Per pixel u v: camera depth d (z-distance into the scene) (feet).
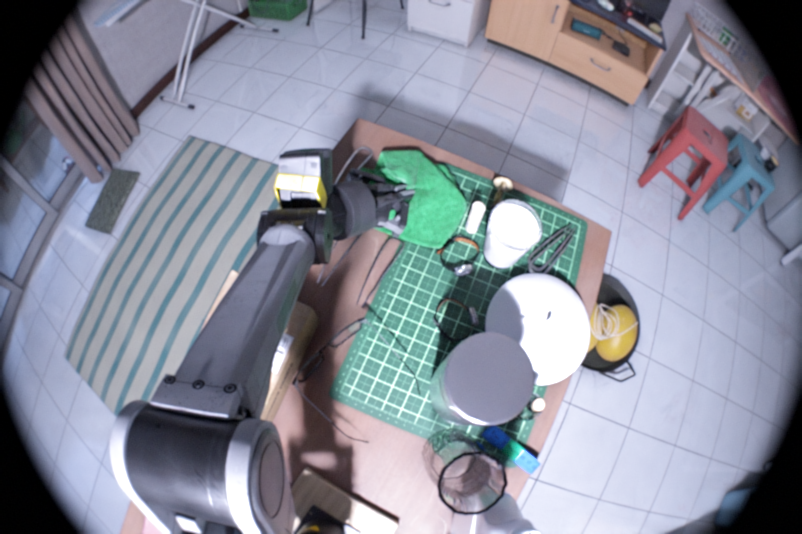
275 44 6.422
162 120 5.652
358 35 6.491
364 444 1.670
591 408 3.982
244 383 0.603
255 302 0.802
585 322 1.762
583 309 1.798
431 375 1.797
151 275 4.484
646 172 5.047
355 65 6.083
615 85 5.668
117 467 0.408
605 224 4.957
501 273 2.006
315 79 5.930
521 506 3.542
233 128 5.494
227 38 6.634
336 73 5.991
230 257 4.615
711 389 3.983
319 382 1.780
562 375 1.675
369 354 1.830
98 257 4.578
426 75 5.996
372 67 6.061
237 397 0.559
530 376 1.282
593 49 5.290
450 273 2.000
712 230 5.039
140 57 4.989
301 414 1.714
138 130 5.425
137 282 4.436
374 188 1.804
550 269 2.022
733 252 4.891
